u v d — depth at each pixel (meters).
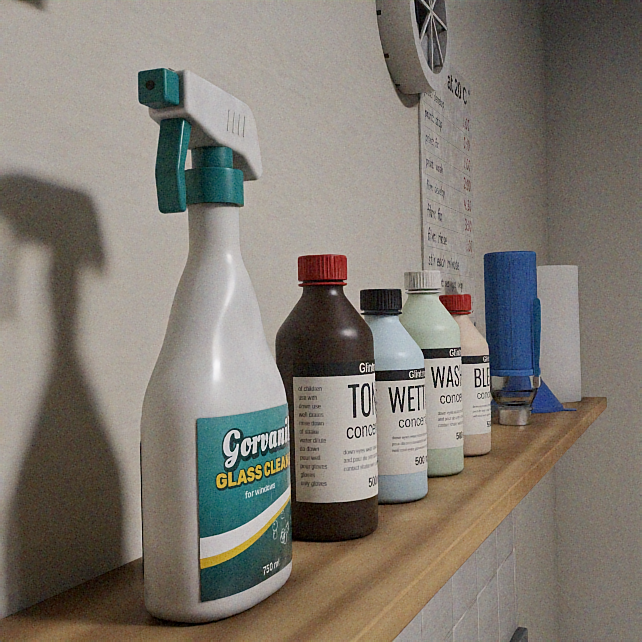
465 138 1.412
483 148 1.551
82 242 0.523
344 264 0.616
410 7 1.017
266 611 0.453
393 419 0.704
